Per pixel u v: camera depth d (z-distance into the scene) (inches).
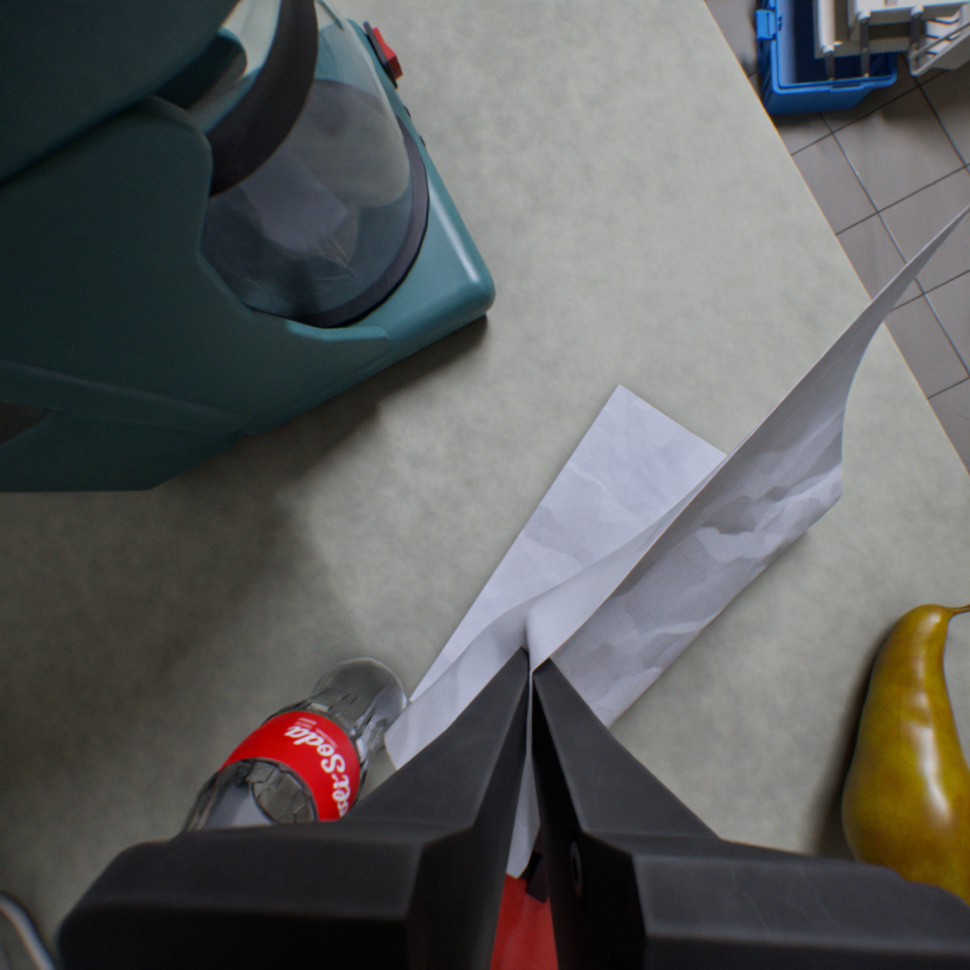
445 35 11.77
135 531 12.18
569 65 11.51
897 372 10.80
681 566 8.40
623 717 11.14
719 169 11.19
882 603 10.74
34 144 3.72
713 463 11.04
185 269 5.56
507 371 11.50
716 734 10.97
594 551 11.22
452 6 11.77
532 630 4.34
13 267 4.55
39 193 4.06
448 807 2.60
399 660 11.58
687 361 11.17
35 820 12.26
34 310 5.11
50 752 12.26
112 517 12.24
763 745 10.89
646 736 11.09
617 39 11.43
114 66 3.50
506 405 11.49
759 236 11.09
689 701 11.03
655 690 11.10
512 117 11.60
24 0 2.99
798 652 10.86
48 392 6.39
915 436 10.74
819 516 9.82
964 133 44.26
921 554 10.69
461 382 11.58
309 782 7.37
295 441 11.89
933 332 44.18
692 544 8.17
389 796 2.67
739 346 11.08
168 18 3.44
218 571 11.99
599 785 2.78
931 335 44.19
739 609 10.98
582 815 2.56
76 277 4.98
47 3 3.04
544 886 9.65
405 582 11.61
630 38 11.41
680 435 11.11
